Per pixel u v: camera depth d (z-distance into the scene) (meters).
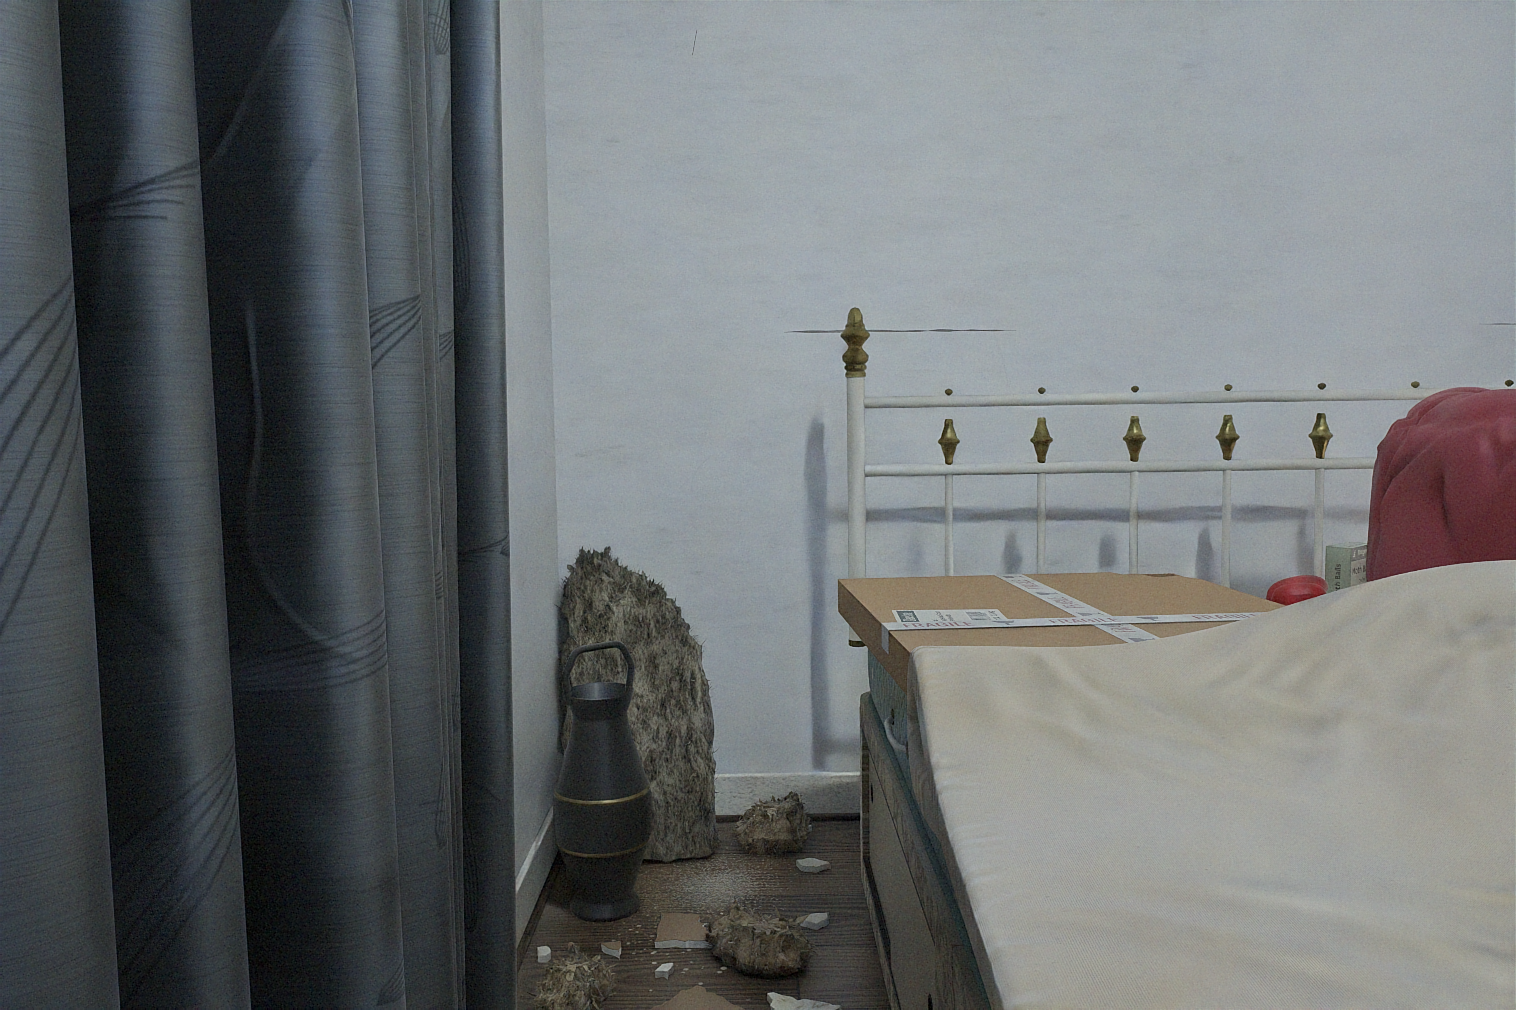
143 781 0.482
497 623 1.104
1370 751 0.735
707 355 2.292
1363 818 0.653
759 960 1.675
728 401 2.300
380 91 0.708
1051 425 2.308
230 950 0.503
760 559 2.325
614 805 1.854
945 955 1.054
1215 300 2.290
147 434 0.473
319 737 0.565
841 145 2.262
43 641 0.401
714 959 1.754
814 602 2.333
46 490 0.401
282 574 0.560
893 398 2.016
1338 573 1.776
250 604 0.562
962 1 2.242
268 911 0.572
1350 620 0.872
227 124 0.547
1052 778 0.735
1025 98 2.257
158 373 0.473
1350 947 0.498
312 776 0.566
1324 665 0.830
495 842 1.118
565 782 1.880
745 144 2.261
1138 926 0.527
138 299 0.470
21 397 0.394
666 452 2.307
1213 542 2.328
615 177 2.264
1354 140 2.268
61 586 0.407
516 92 1.962
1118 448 2.312
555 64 2.246
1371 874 0.576
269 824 0.570
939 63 2.251
